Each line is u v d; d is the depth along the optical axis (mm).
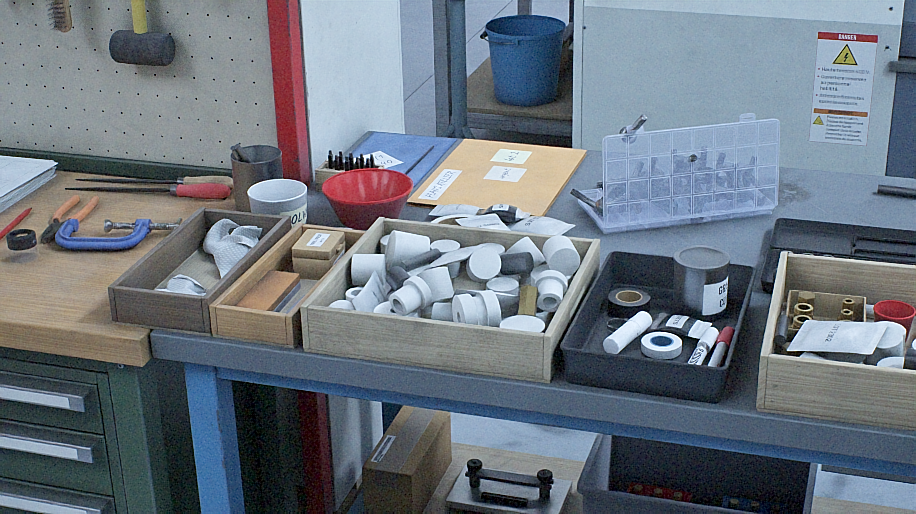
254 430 2572
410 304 1871
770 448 1794
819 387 1711
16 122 2588
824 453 1773
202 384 2020
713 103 3777
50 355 2063
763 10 3642
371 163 2421
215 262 2171
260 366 1937
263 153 2374
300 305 1931
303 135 2431
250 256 2059
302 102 2411
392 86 2850
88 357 1997
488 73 5236
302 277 2110
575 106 3898
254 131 2445
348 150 2625
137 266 2034
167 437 2245
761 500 2676
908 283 1946
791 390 1723
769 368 1720
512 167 2507
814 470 2483
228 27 2377
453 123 4398
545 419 1877
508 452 2886
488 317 1854
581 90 3874
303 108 2418
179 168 2512
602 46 3804
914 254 2137
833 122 3700
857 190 2399
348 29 2587
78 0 2442
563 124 4765
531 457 2867
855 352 1739
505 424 3364
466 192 2404
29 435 2110
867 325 1785
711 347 1878
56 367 2069
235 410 2483
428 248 2038
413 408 2820
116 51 2393
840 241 2200
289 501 2633
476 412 1905
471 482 2729
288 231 2190
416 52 6202
